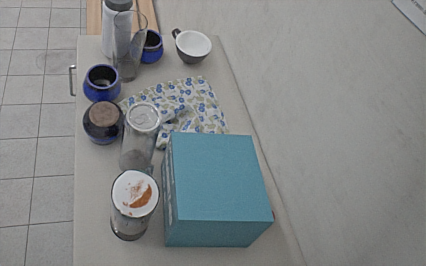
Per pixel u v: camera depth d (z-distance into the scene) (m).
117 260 0.586
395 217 0.444
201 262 0.598
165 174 0.651
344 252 0.532
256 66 0.804
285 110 0.688
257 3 0.798
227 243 0.604
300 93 0.639
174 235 0.567
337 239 0.547
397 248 0.441
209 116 0.811
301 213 0.638
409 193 0.424
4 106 1.805
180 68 0.913
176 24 1.513
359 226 0.503
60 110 1.829
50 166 1.610
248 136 0.636
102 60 0.900
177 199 0.539
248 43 0.843
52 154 1.652
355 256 0.510
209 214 0.529
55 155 1.650
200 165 0.584
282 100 0.698
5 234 1.392
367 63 0.487
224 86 0.887
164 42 0.975
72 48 2.153
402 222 0.434
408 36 0.424
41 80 1.951
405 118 0.429
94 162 0.702
